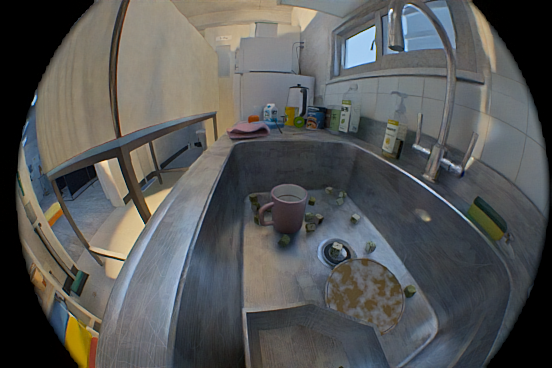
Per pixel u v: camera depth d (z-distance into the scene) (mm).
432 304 161
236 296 201
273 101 965
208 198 169
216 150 336
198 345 65
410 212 266
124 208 1292
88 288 389
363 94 513
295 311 147
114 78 204
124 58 196
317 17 676
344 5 331
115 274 625
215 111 1479
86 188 1572
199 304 92
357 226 390
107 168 1037
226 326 127
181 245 106
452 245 156
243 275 262
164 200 154
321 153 489
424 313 158
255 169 477
